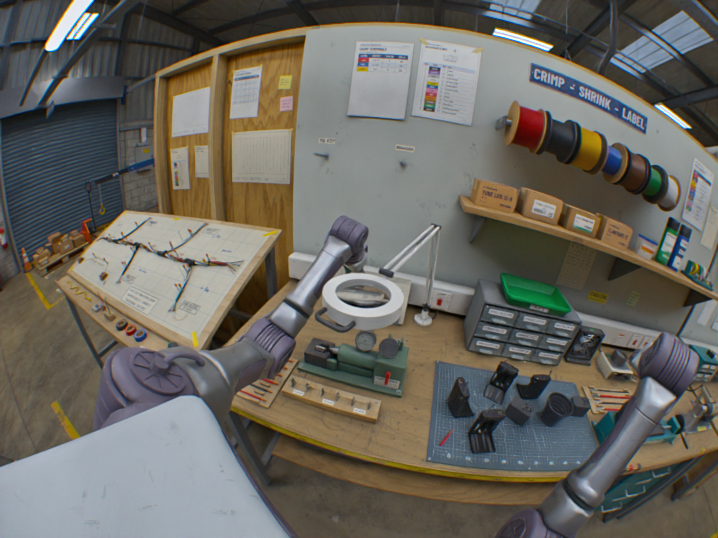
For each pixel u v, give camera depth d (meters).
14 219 1.577
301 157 0.962
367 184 0.961
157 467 0.075
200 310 0.886
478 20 4.200
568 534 0.181
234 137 1.265
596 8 2.044
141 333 0.795
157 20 2.959
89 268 1.019
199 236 1.185
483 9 3.656
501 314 0.803
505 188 0.718
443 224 0.965
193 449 0.090
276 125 1.197
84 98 2.239
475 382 0.766
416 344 0.909
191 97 1.178
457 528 0.962
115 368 0.138
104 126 3.174
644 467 0.412
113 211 4.181
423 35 0.658
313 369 0.740
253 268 1.040
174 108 1.227
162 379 0.169
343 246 0.572
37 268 2.017
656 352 0.199
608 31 2.449
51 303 1.684
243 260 1.062
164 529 0.053
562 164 0.749
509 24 3.930
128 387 0.135
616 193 0.720
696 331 0.788
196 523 0.061
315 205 1.044
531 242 0.909
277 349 0.459
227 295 0.941
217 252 1.103
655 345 0.213
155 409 0.101
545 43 2.995
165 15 3.065
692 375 0.149
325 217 1.058
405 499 1.118
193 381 0.217
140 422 0.090
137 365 0.155
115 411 0.115
